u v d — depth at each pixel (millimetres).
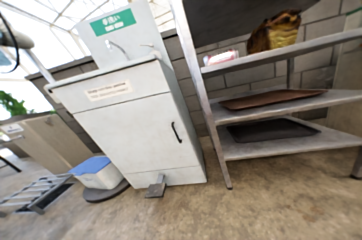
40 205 826
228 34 587
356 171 519
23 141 894
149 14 626
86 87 457
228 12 392
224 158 528
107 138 568
